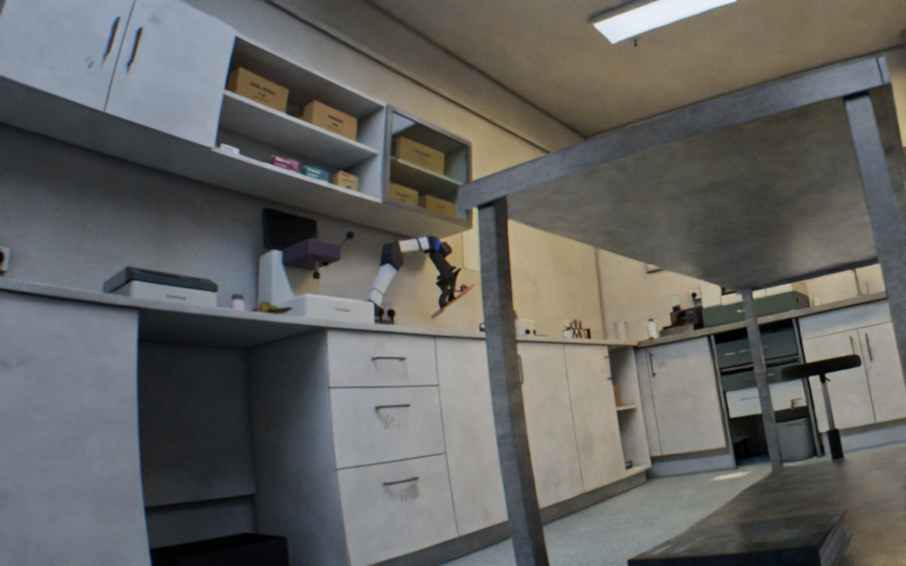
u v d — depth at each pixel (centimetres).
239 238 176.9
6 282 66.0
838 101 79.1
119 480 83.9
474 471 207.7
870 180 72.3
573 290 418.3
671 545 91.8
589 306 435.0
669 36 370.2
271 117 178.2
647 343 370.8
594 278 452.0
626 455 355.2
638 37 362.9
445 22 298.9
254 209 185.6
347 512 147.0
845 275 414.4
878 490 135.6
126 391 91.6
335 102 219.3
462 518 193.7
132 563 80.2
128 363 93.7
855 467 174.0
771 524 99.9
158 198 144.9
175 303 108.9
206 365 150.9
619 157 79.8
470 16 300.7
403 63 285.7
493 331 80.9
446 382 206.7
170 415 133.2
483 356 231.6
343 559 142.3
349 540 144.2
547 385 270.7
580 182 88.8
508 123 378.9
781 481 172.9
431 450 189.5
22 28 81.9
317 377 156.5
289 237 184.3
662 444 360.1
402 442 177.5
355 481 153.7
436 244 247.0
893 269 69.7
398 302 255.7
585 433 290.9
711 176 97.9
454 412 206.5
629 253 136.6
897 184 122.8
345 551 142.8
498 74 364.1
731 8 354.4
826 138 91.2
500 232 85.4
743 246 151.4
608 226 113.3
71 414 76.6
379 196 224.0
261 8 195.6
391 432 174.0
